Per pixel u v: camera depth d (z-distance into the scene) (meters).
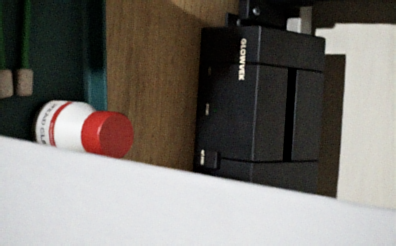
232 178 0.578
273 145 0.580
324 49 0.620
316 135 0.619
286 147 0.603
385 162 0.622
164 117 0.583
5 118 0.480
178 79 0.592
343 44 0.655
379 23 0.629
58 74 0.507
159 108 0.579
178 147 0.596
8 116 0.481
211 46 0.597
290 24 0.663
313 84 0.612
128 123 0.465
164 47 0.579
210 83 0.596
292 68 0.602
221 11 0.621
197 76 0.606
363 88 0.639
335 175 0.657
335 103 0.659
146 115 0.570
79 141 0.467
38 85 0.496
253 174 0.565
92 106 0.489
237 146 0.575
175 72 0.589
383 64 0.626
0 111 0.477
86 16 0.519
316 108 0.617
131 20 0.555
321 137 0.668
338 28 0.658
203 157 0.599
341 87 0.655
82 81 0.522
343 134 0.652
